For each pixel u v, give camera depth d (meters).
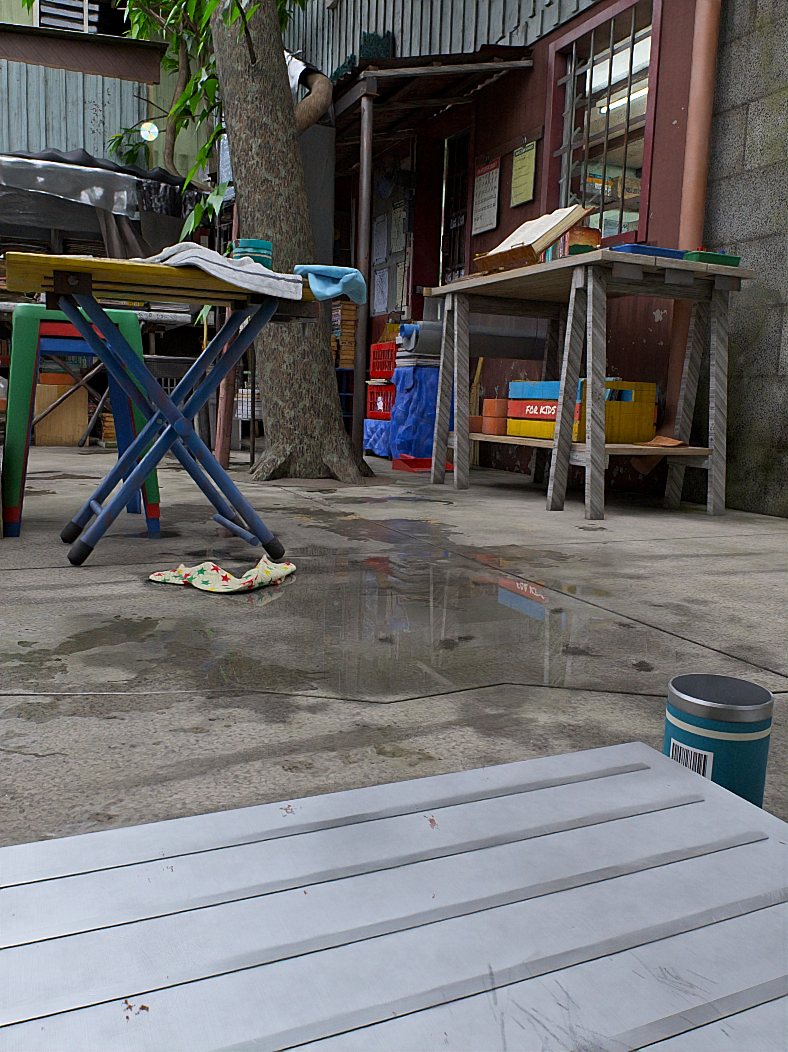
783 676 1.019
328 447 3.118
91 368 5.086
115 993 0.305
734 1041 0.292
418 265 4.773
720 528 2.264
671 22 2.884
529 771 0.506
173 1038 0.286
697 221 2.705
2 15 8.311
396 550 1.769
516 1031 0.295
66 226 5.337
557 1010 0.306
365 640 1.103
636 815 0.455
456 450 3.028
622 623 1.227
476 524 2.184
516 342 3.304
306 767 0.719
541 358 3.413
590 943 0.345
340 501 2.571
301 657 1.022
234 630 1.129
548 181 3.563
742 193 2.634
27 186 5.212
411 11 4.645
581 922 0.359
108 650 1.022
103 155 6.000
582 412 2.538
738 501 2.692
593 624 1.222
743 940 0.349
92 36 5.819
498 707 0.876
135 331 1.850
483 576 1.534
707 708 0.604
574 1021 0.300
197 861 0.396
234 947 0.335
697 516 2.503
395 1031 0.293
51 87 5.803
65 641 1.052
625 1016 0.303
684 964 0.333
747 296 2.631
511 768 0.509
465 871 0.395
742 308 2.651
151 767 0.708
